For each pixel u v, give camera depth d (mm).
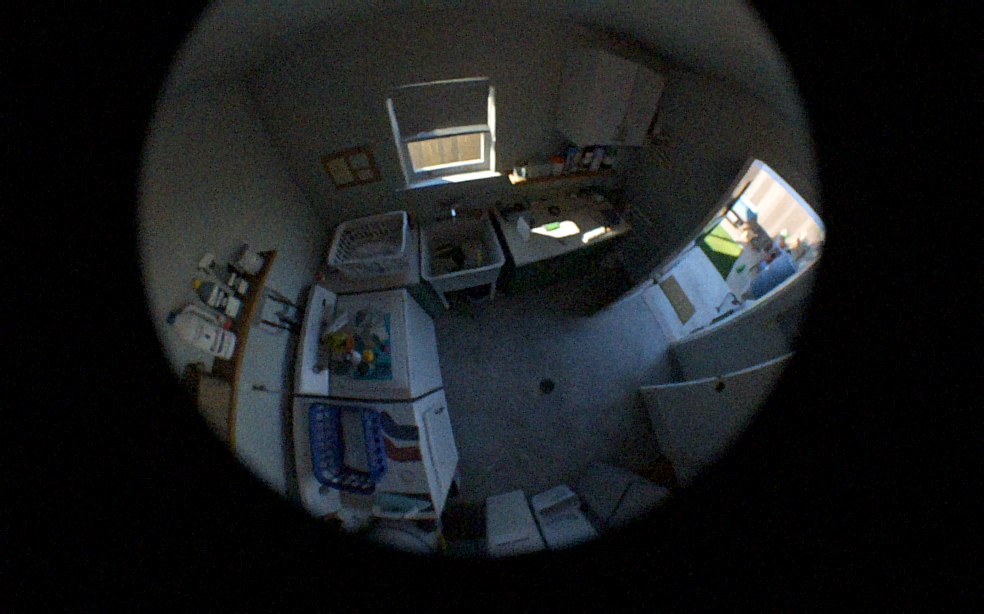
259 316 503
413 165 1345
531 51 877
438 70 860
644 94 860
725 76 409
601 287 1963
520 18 726
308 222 1163
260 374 375
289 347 648
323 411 464
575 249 1374
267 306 604
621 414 913
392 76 818
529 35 804
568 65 913
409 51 761
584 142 1069
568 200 1759
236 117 465
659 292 1771
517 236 1457
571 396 1165
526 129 1260
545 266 1549
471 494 539
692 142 1004
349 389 649
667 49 588
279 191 870
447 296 1997
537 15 716
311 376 573
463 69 885
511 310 1866
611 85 807
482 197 1624
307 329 720
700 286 1661
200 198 299
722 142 721
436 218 1659
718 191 842
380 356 801
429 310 1681
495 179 1501
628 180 1897
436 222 1624
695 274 1821
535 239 1430
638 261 1867
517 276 1524
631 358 1300
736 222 2384
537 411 1109
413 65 821
